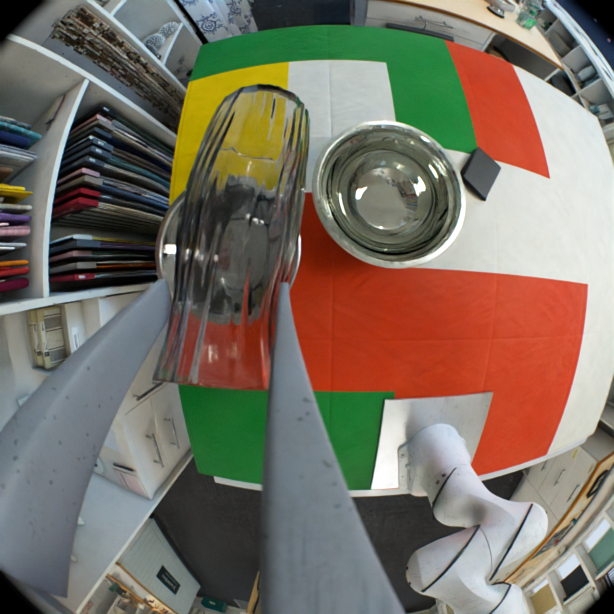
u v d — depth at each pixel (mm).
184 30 592
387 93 449
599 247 430
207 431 611
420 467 469
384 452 566
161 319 104
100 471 719
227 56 455
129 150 660
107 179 603
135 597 942
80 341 610
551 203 441
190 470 1754
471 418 535
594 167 383
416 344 530
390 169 464
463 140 450
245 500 1751
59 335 625
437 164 383
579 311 471
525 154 430
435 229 427
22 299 375
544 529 172
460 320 514
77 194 497
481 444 553
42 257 375
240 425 597
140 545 1499
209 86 476
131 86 605
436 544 259
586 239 437
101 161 532
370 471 588
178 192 526
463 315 512
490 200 466
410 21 484
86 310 618
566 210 436
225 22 690
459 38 494
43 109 301
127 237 1168
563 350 493
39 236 369
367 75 444
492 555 186
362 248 418
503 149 438
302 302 539
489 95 411
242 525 1822
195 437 619
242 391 581
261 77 464
